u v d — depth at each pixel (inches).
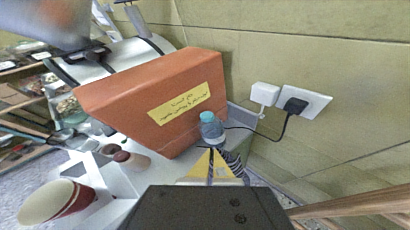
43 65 51.32
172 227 3.49
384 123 8.50
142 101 9.06
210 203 4.29
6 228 40.73
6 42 43.35
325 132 12.09
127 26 22.35
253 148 26.86
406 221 8.99
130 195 14.56
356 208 10.50
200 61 10.41
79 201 9.98
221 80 13.51
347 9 6.05
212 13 10.53
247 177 22.93
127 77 9.60
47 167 54.89
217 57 11.24
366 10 5.74
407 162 9.38
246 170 45.19
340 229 14.84
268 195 4.67
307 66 8.93
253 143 24.92
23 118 55.54
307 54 8.41
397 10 5.27
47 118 61.44
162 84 9.30
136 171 16.32
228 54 12.63
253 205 4.23
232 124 20.37
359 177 13.58
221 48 12.63
